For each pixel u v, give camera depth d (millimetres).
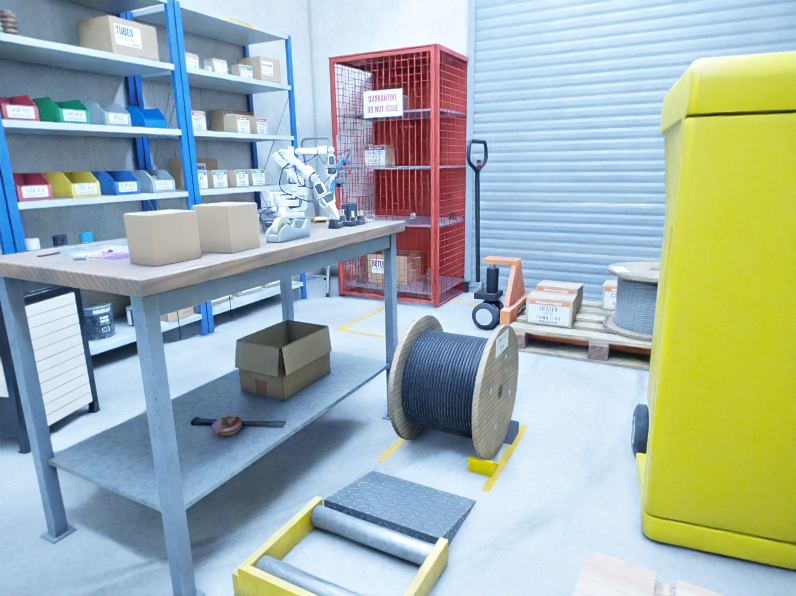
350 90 4717
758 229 1267
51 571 1459
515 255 4270
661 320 1463
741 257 1292
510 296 3283
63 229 3039
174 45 3045
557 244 4106
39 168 2894
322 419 2303
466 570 1437
